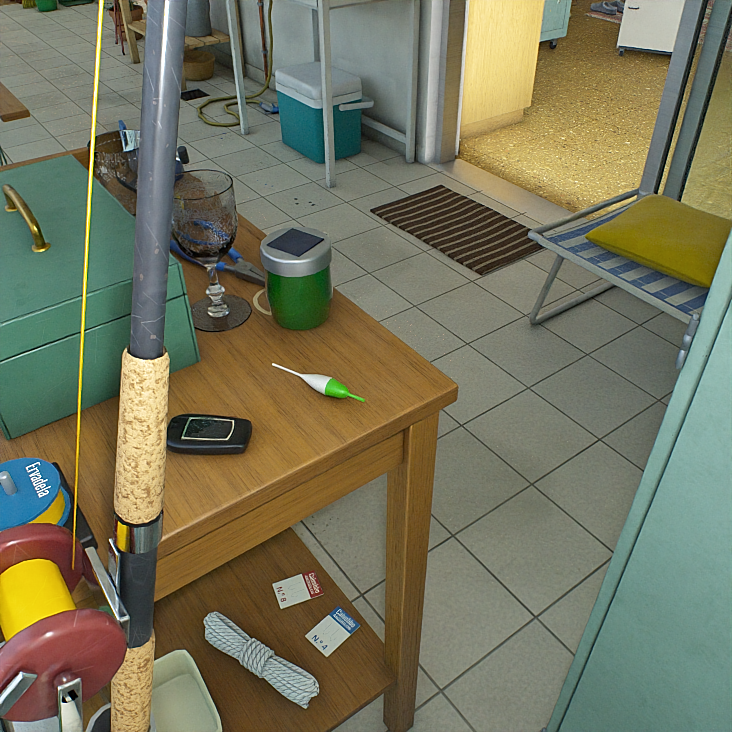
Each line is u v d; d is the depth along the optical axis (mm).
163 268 302
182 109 3686
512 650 1312
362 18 3049
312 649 1087
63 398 647
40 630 331
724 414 529
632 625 721
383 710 1178
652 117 3578
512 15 3112
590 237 1859
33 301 601
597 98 3810
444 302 2234
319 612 1138
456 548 1495
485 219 2668
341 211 2737
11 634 353
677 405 567
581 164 3096
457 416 1819
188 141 3326
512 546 1498
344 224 2652
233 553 648
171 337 686
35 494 521
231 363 723
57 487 526
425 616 1369
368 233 2595
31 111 3697
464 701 1236
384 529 1536
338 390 668
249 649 1042
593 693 834
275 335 761
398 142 3168
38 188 782
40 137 3393
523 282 2326
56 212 734
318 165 3090
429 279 2342
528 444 1738
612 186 2916
